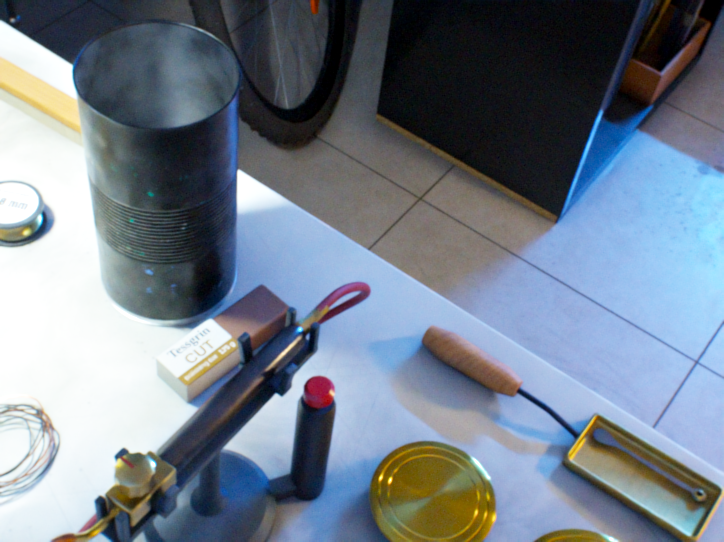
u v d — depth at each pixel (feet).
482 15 6.347
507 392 2.527
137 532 1.919
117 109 2.442
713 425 6.142
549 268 6.761
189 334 2.509
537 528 2.368
